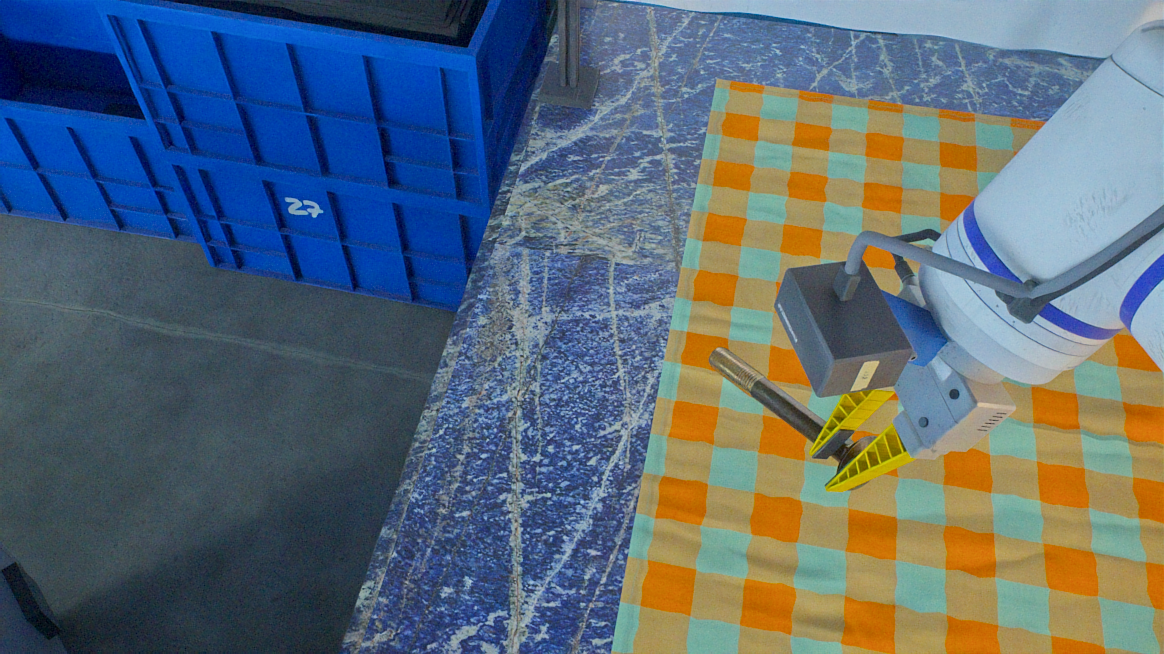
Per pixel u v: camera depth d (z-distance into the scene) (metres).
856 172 1.098
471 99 1.568
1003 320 0.528
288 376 1.922
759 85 1.182
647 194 1.078
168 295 2.036
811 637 0.794
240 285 2.052
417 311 2.015
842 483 0.658
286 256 1.986
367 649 0.787
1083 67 1.204
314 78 1.620
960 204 1.070
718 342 0.962
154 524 1.740
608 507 0.860
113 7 1.580
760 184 1.087
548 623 0.800
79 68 2.322
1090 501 0.866
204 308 2.017
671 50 1.220
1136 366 0.949
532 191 1.080
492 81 1.663
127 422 1.860
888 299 0.557
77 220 2.137
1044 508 0.862
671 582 0.820
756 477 0.877
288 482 1.789
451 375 0.939
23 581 1.394
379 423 1.861
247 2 1.607
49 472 1.799
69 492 1.776
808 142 1.125
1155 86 0.459
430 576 0.823
